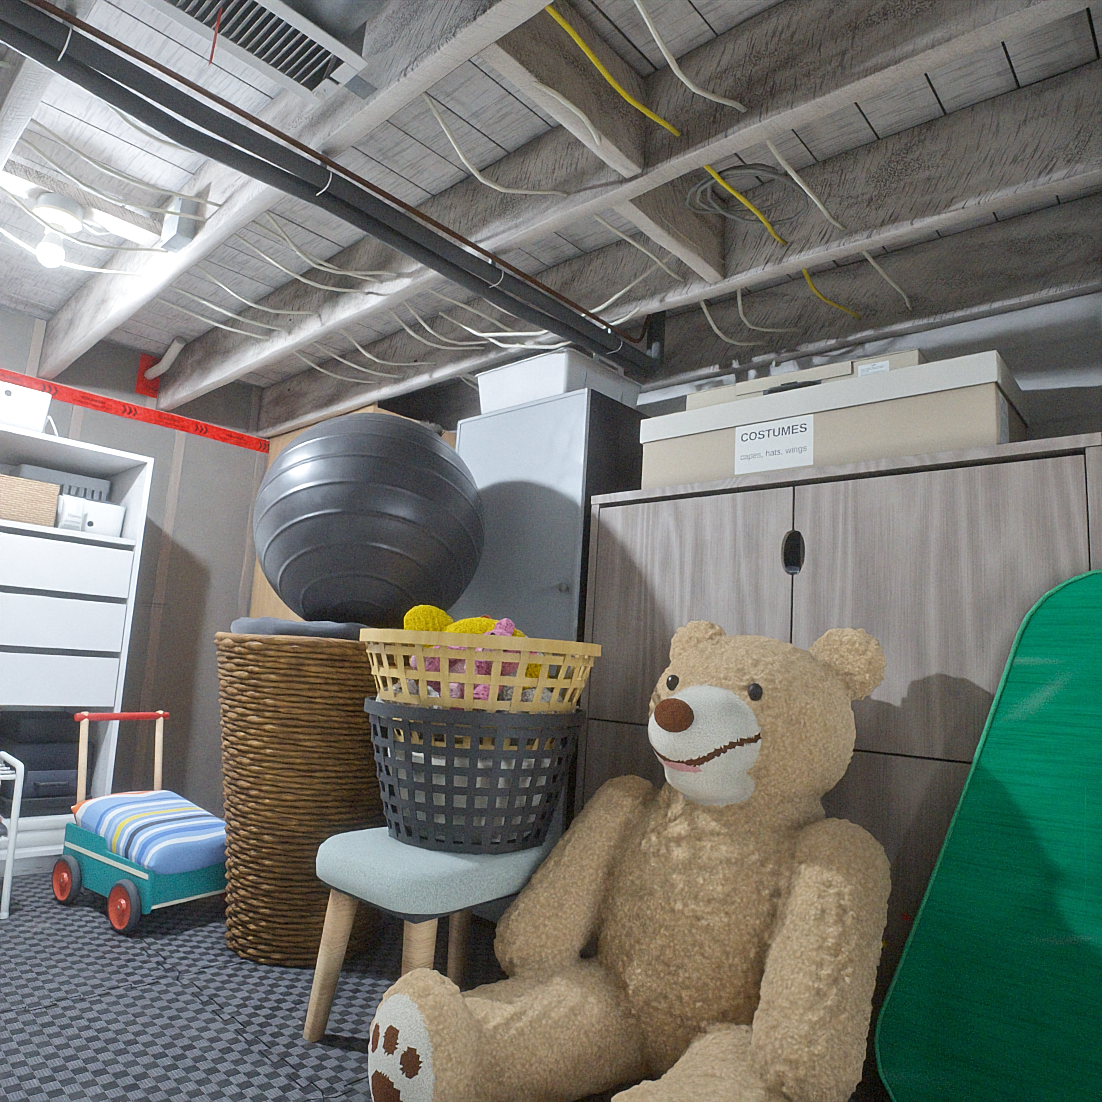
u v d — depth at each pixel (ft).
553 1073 3.784
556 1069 3.803
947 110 4.920
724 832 4.179
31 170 5.678
